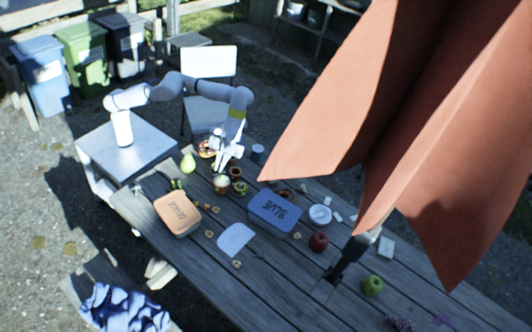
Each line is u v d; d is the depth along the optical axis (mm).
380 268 1157
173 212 1125
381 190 592
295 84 3520
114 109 1405
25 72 2158
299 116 576
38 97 2358
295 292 1045
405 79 523
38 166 2147
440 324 1010
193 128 2059
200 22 4506
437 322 1015
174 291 1694
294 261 1132
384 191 590
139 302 1156
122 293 1153
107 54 2939
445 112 462
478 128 451
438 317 1029
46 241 1748
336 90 541
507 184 435
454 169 505
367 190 669
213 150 1430
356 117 582
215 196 1293
